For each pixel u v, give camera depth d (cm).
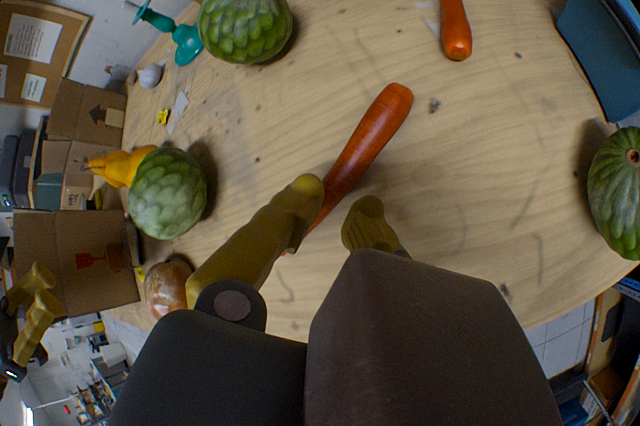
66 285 21.7
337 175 16.3
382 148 15.9
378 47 16.8
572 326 55.4
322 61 19.1
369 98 17.4
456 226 14.8
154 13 19.0
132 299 33.7
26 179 29.6
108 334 336.9
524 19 10.1
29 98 21.7
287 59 20.7
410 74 15.9
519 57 11.4
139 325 37.5
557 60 9.3
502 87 12.6
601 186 6.5
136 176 16.9
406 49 15.8
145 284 22.7
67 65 25.5
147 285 22.3
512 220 12.9
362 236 11.5
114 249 33.2
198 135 26.2
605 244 8.1
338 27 18.3
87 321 314.1
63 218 23.9
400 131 16.5
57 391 159.0
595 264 8.7
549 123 10.9
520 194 12.6
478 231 14.1
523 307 12.1
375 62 17.0
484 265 13.9
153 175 16.9
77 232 26.4
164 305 22.2
